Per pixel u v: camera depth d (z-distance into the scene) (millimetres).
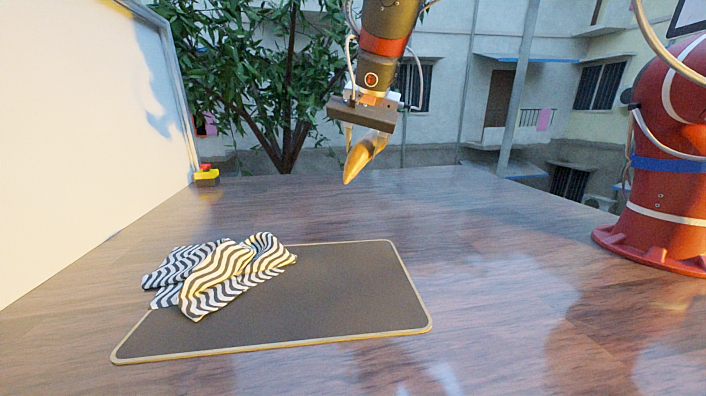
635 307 389
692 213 460
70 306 401
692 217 462
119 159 667
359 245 562
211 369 301
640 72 459
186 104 1019
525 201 827
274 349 324
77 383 288
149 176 787
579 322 362
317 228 651
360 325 355
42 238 462
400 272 469
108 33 668
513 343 330
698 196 452
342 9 4793
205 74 2976
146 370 301
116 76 682
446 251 542
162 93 903
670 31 514
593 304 395
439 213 738
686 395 272
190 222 693
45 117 486
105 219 605
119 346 328
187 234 626
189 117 1036
